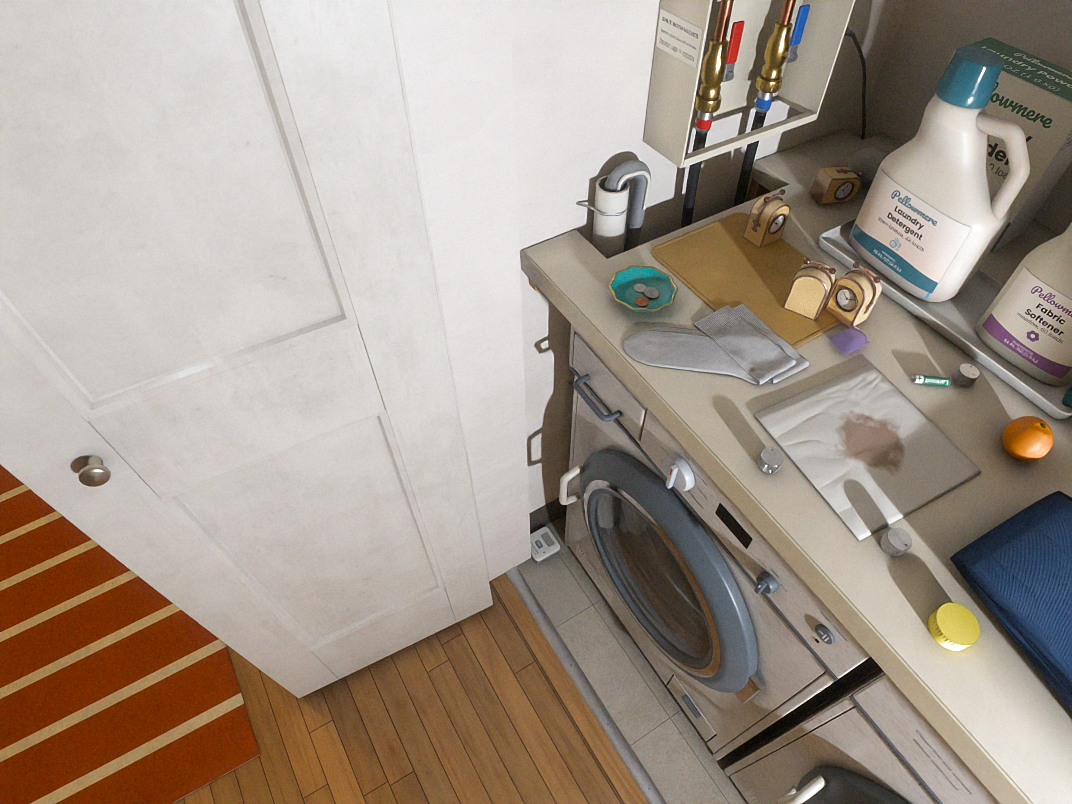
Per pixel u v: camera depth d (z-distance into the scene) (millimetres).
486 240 791
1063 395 735
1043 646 516
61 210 481
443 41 587
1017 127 675
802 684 838
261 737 1345
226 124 496
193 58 451
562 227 939
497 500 1290
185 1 423
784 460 690
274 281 621
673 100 809
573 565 1588
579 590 1547
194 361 643
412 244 656
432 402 857
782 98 972
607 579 1416
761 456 672
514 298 894
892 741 685
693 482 841
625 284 861
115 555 777
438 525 1107
